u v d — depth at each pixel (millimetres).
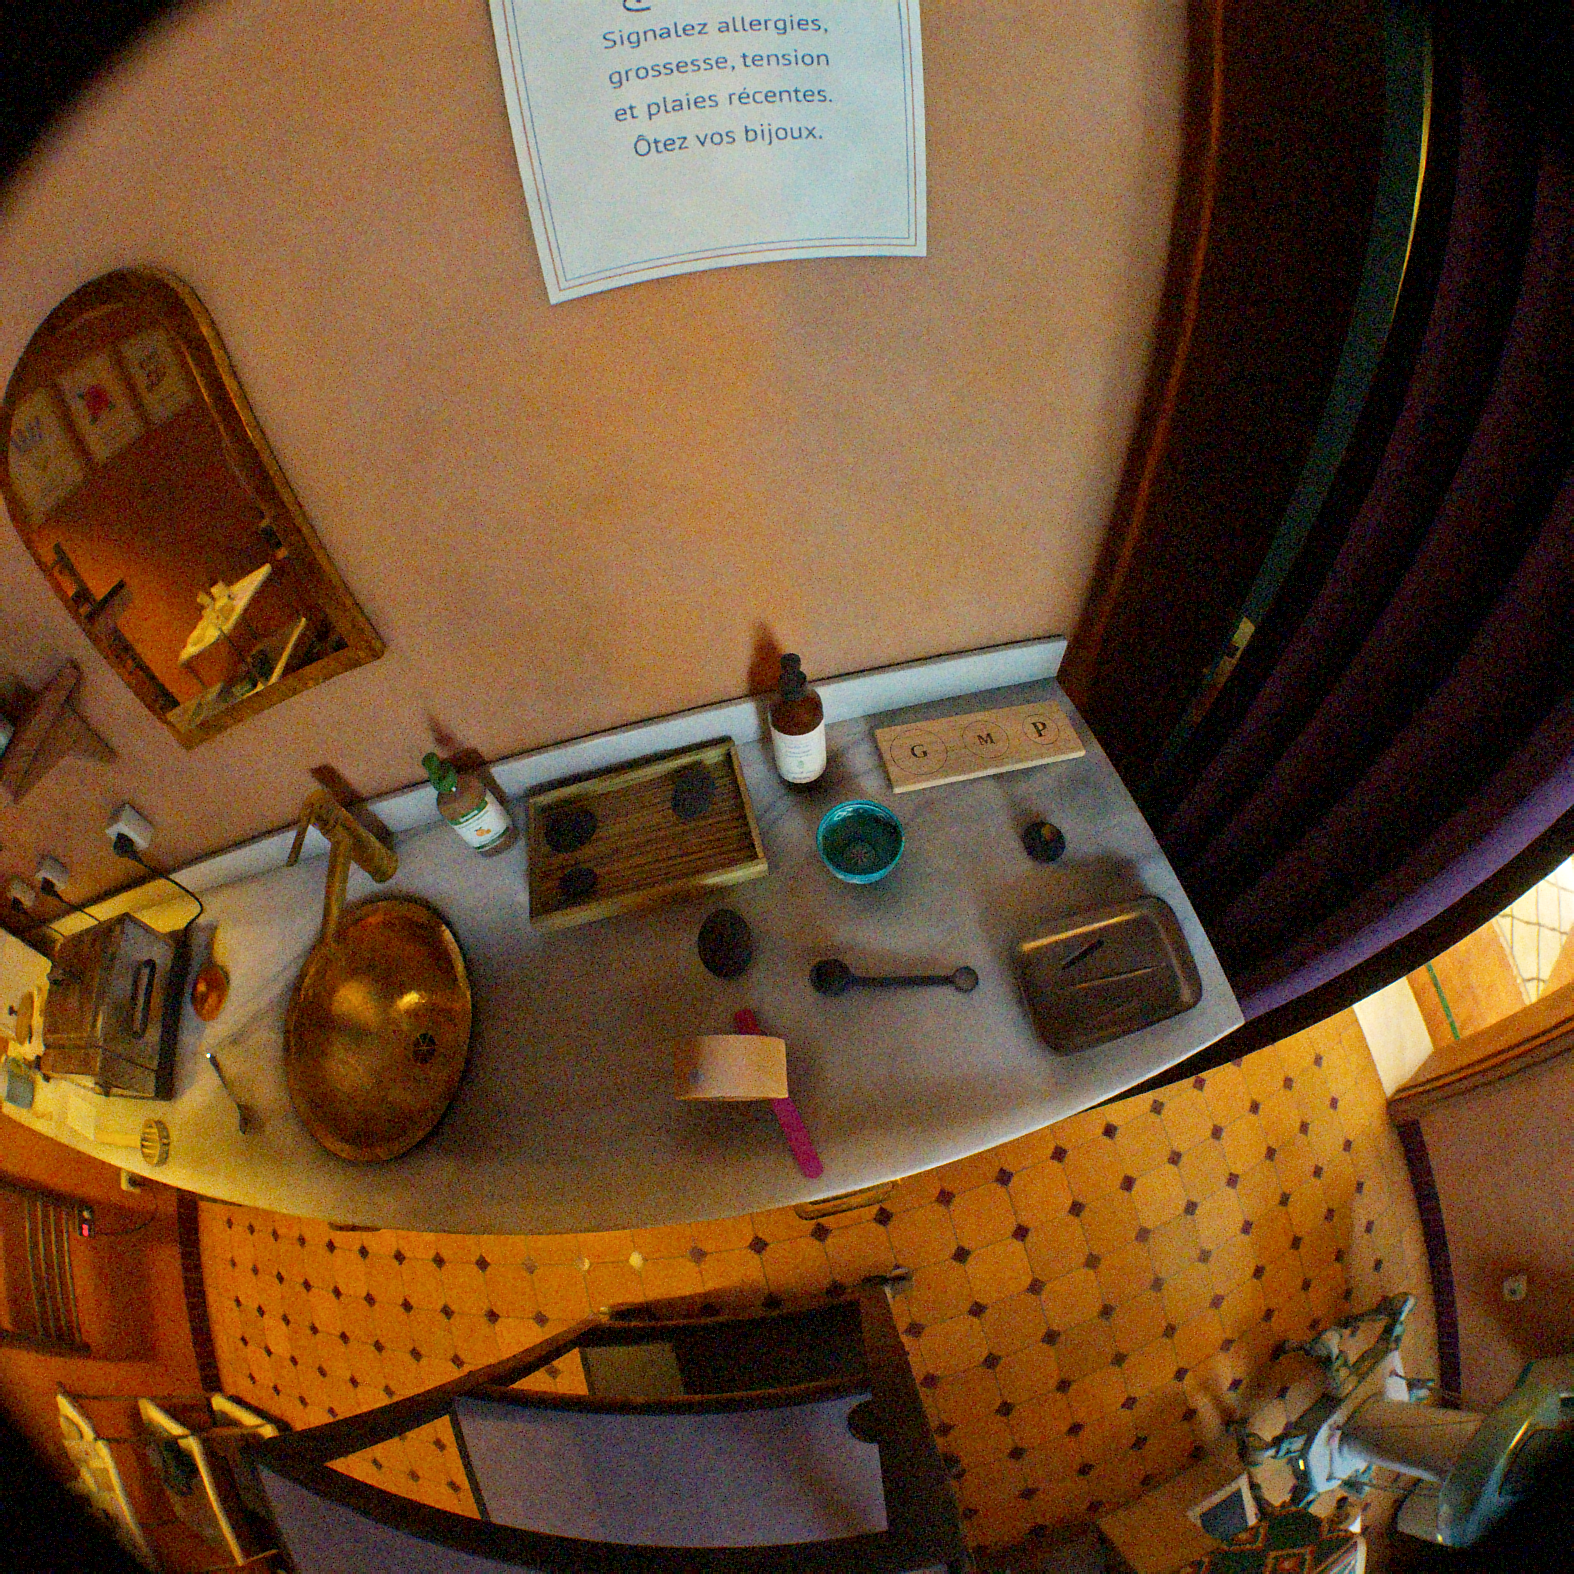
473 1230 414
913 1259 1015
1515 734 229
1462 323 98
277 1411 529
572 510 453
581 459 418
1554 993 517
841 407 434
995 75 183
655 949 591
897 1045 517
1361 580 287
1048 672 766
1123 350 404
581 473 428
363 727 564
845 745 729
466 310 283
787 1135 472
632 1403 439
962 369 417
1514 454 112
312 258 191
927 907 597
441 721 598
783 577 573
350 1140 464
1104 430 482
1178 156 219
